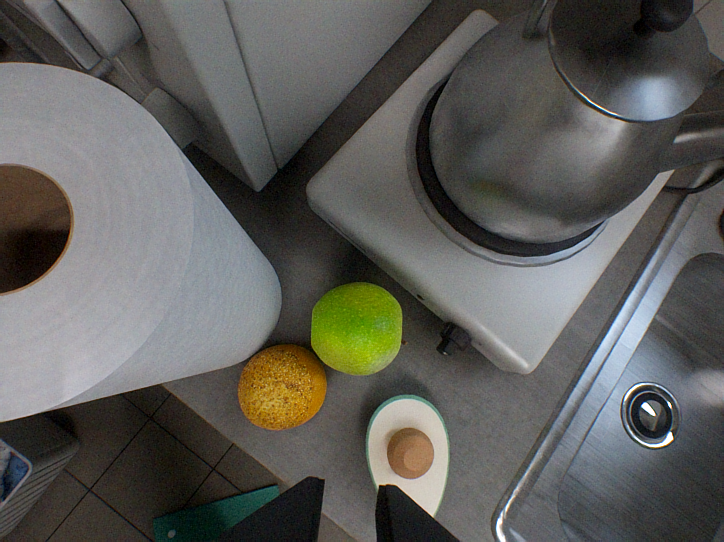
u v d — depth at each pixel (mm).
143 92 318
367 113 398
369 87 403
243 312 217
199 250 135
